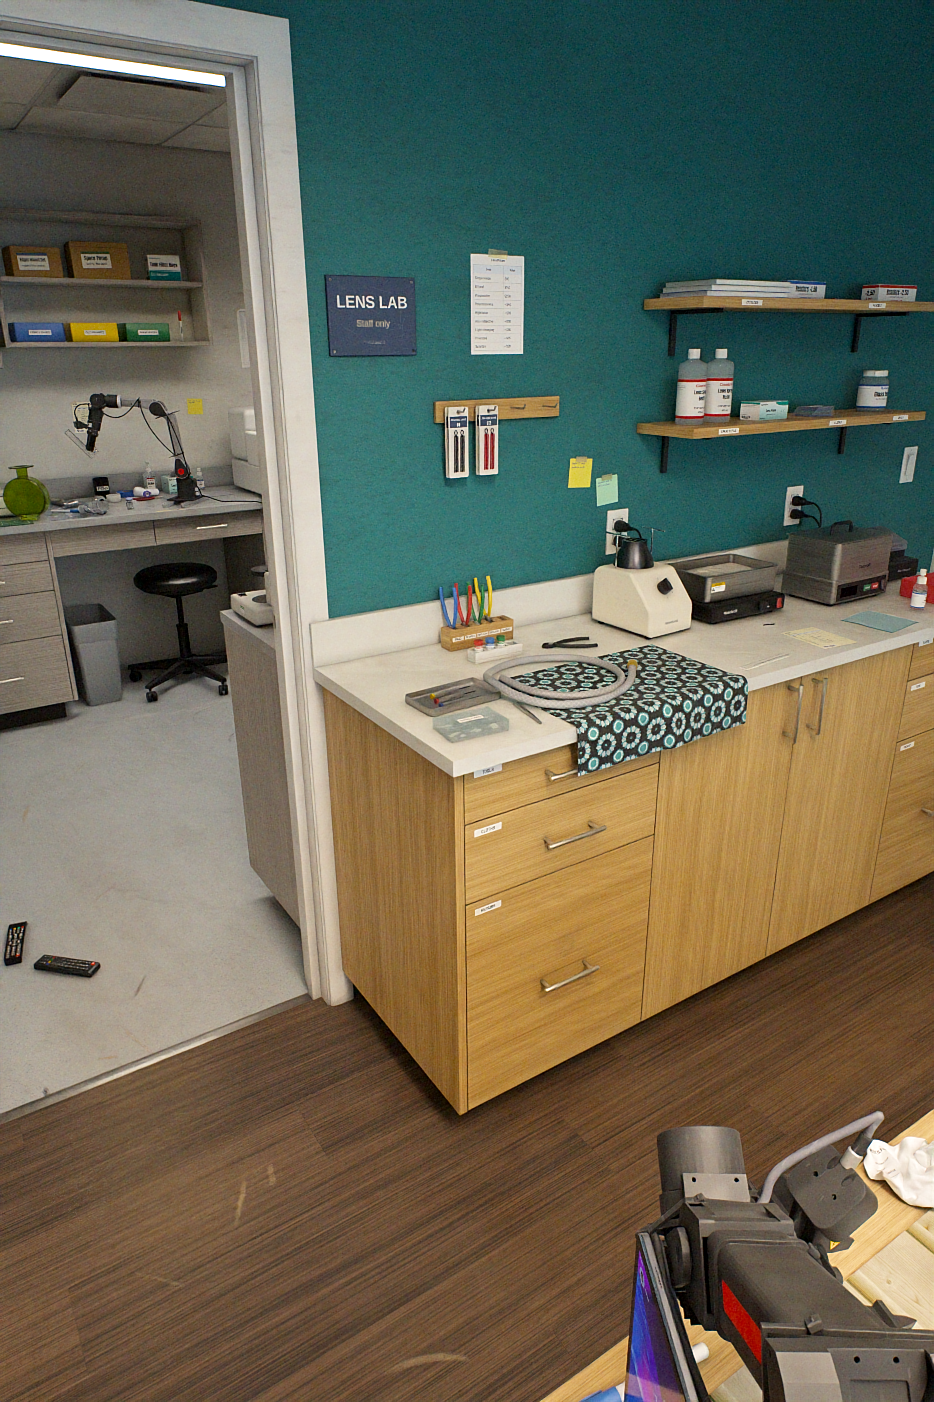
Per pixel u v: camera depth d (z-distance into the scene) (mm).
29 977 2446
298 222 1709
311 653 1992
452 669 1981
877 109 2447
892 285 2502
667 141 2115
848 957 2499
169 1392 1473
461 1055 1819
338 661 2024
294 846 2262
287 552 1934
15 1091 2071
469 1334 1555
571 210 2031
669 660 2021
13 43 1457
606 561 2400
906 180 2591
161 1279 1651
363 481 1952
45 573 3866
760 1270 484
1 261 3957
